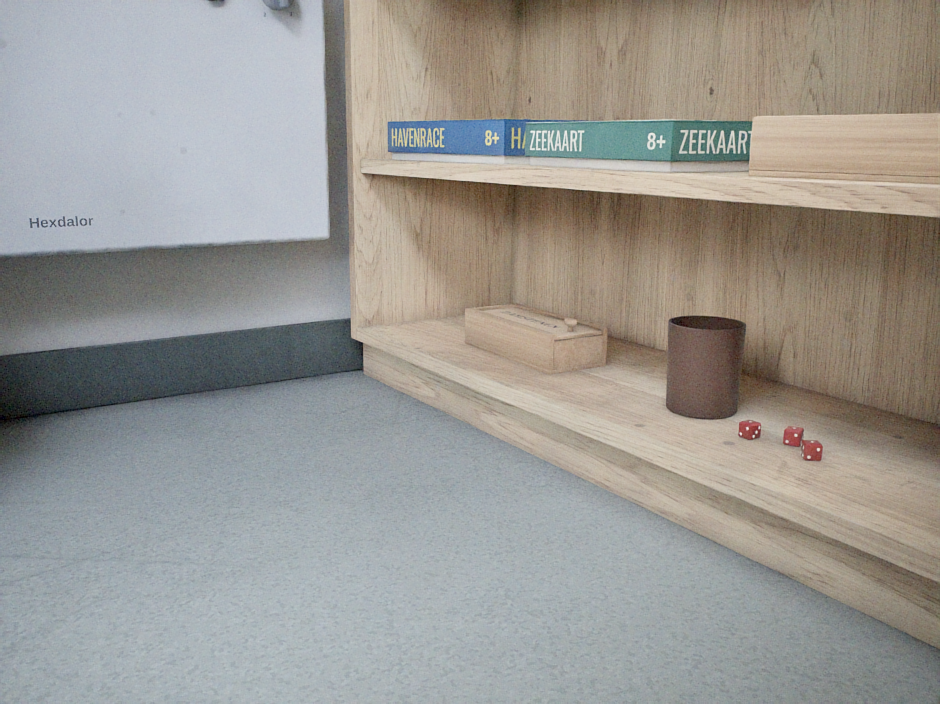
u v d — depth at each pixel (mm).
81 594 734
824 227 1012
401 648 659
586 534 852
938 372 921
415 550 816
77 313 1208
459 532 854
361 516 889
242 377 1343
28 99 1042
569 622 696
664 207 1213
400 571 777
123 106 1098
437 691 608
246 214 1206
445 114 1392
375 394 1312
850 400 1010
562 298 1419
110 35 1075
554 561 797
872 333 978
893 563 664
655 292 1246
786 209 1051
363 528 861
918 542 653
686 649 661
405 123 1264
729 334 914
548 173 966
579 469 994
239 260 1313
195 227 1173
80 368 1216
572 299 1398
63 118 1065
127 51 1088
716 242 1145
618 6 1241
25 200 1060
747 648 663
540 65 1397
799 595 740
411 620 698
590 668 636
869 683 621
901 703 599
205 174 1167
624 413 956
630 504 923
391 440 1113
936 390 925
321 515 890
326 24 1314
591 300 1361
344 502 923
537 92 1411
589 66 1304
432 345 1264
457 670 633
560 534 851
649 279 1253
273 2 1149
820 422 930
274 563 789
